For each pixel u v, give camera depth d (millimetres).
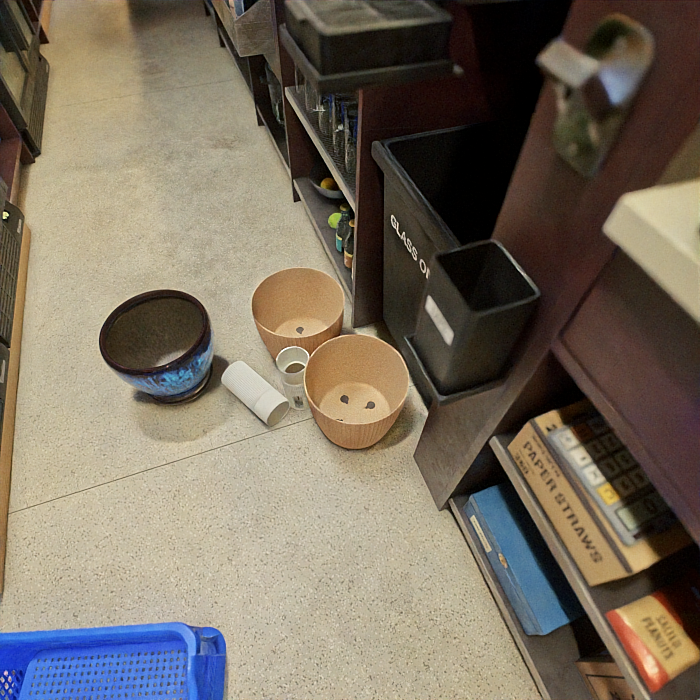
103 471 1052
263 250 1515
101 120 2011
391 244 947
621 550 487
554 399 638
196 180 1746
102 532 971
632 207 303
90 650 837
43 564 929
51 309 1344
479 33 756
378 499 1028
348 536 978
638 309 356
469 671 837
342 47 433
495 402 624
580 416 585
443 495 951
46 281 1412
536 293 458
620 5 299
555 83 333
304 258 1495
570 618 729
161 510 1002
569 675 755
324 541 971
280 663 839
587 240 387
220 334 1300
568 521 558
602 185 356
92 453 1078
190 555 948
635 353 371
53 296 1375
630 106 313
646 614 523
